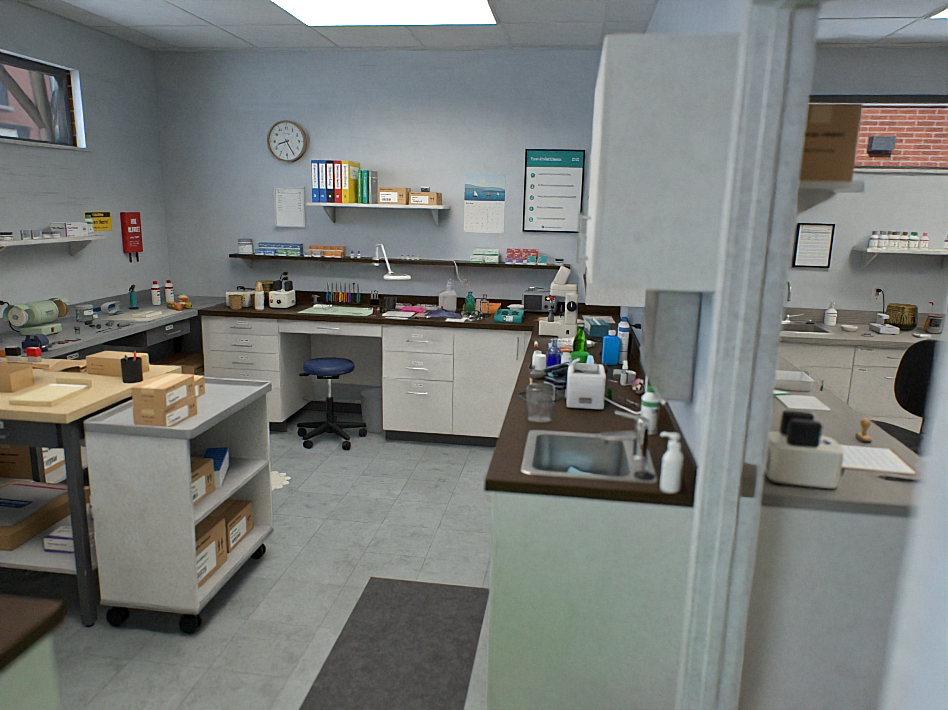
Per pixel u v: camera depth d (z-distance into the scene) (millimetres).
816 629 1953
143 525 2567
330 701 2322
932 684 569
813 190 1860
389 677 2445
